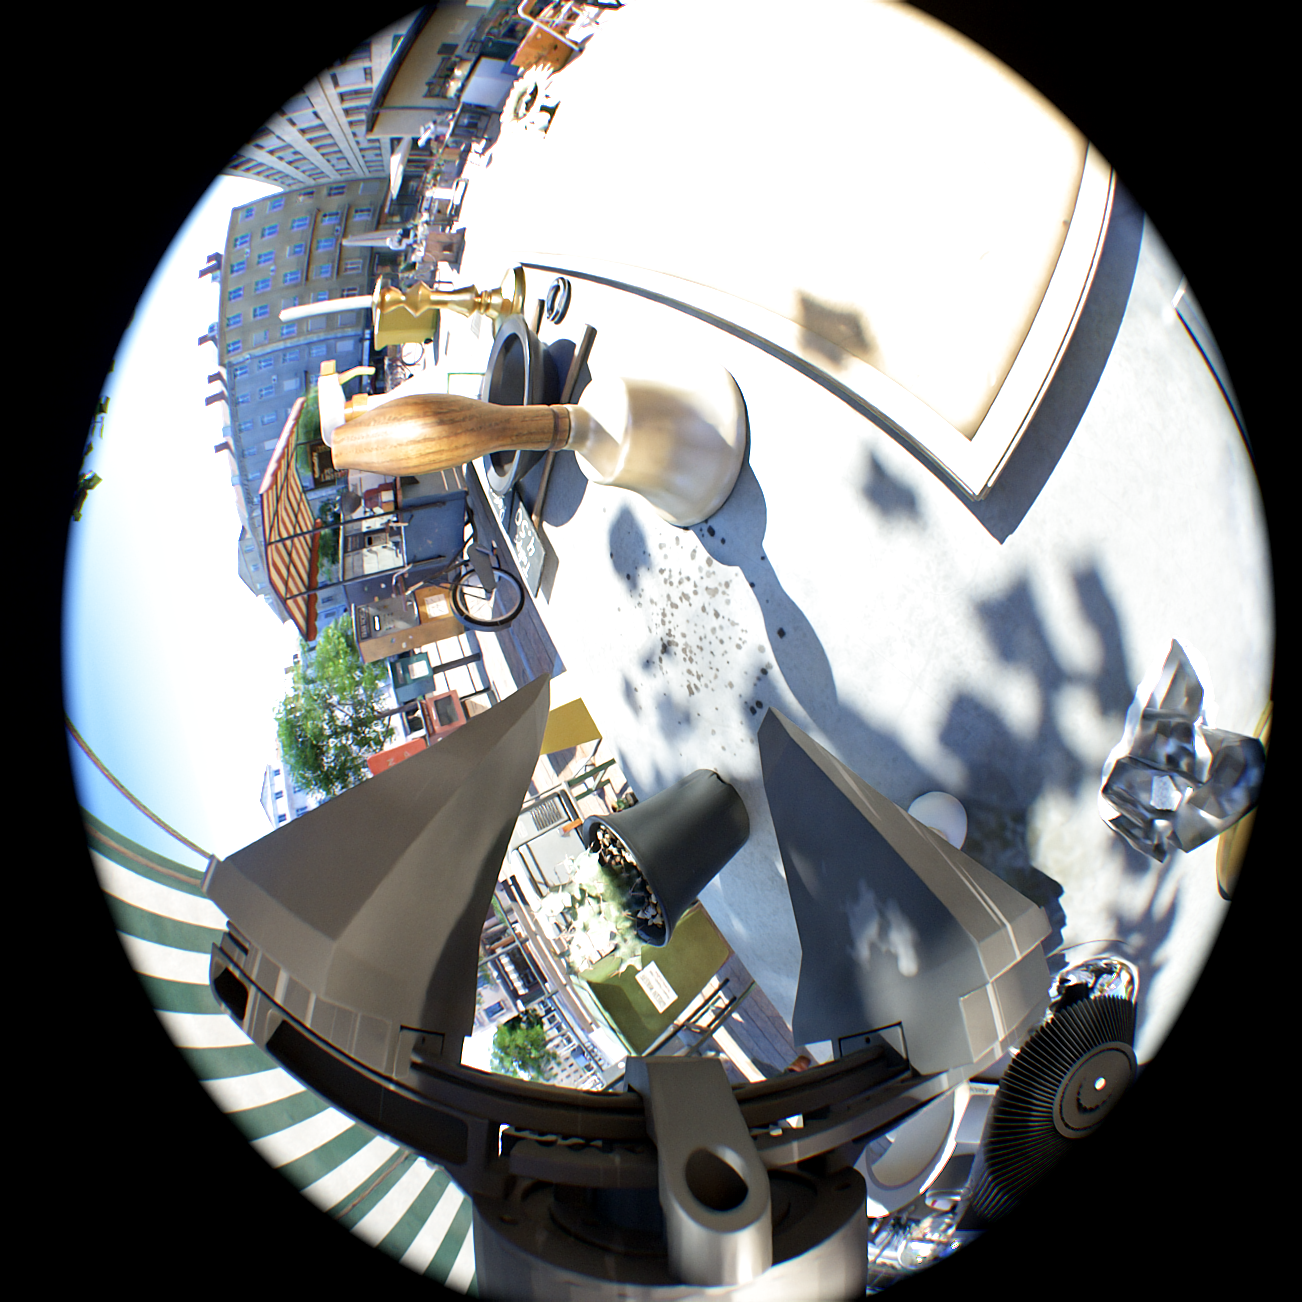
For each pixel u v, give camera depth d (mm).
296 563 2300
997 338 55
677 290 133
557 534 302
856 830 59
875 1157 737
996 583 88
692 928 1657
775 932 200
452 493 2646
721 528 172
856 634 133
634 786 293
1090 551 59
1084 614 64
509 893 3249
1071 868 66
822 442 125
